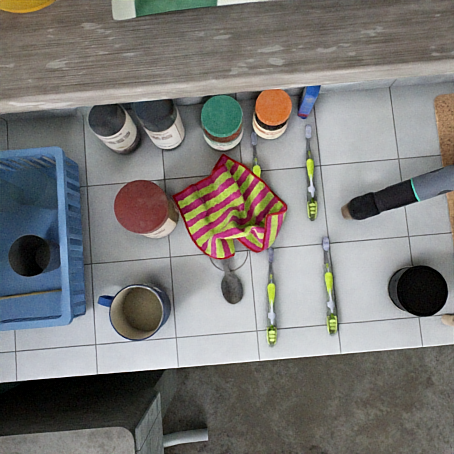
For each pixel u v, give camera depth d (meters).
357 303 0.785
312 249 0.795
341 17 0.292
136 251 0.800
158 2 0.272
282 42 0.291
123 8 0.275
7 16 0.296
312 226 0.800
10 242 0.789
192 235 0.798
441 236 0.794
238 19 0.293
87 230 0.806
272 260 0.795
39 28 0.295
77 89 0.291
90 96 0.294
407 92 0.821
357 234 0.797
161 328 0.786
